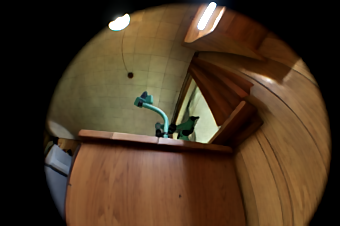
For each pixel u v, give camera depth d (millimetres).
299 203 93
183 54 1001
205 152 334
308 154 102
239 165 358
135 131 2397
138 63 1000
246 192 294
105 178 172
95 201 128
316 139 78
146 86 1410
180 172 260
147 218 162
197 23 346
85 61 496
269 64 176
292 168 147
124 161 218
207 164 307
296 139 142
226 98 341
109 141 224
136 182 202
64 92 631
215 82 429
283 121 182
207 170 294
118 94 1383
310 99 76
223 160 343
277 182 186
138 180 206
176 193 222
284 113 175
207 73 548
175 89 1562
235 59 352
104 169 182
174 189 227
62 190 240
